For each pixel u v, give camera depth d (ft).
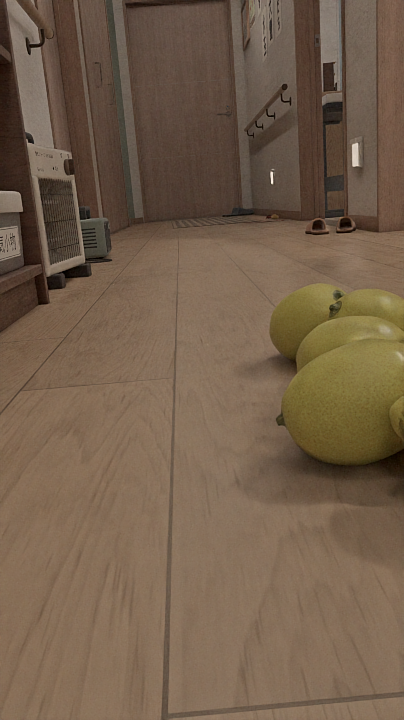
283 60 12.443
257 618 0.782
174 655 0.730
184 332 2.549
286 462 1.231
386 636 0.733
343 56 8.085
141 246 8.285
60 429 1.525
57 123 9.554
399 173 7.102
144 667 0.715
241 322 2.658
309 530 0.976
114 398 1.739
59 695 0.684
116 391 1.804
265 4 14.025
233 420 1.489
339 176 12.729
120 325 2.816
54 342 2.562
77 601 0.846
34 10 6.044
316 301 1.790
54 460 1.336
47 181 4.493
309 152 11.466
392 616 0.766
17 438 1.487
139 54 18.952
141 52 18.940
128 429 1.487
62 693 0.686
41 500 1.154
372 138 7.276
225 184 20.049
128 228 15.911
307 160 11.502
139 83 19.167
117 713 0.653
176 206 20.175
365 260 4.565
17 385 1.955
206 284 3.965
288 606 0.800
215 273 4.523
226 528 1.002
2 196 3.072
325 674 0.683
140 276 4.729
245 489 1.131
